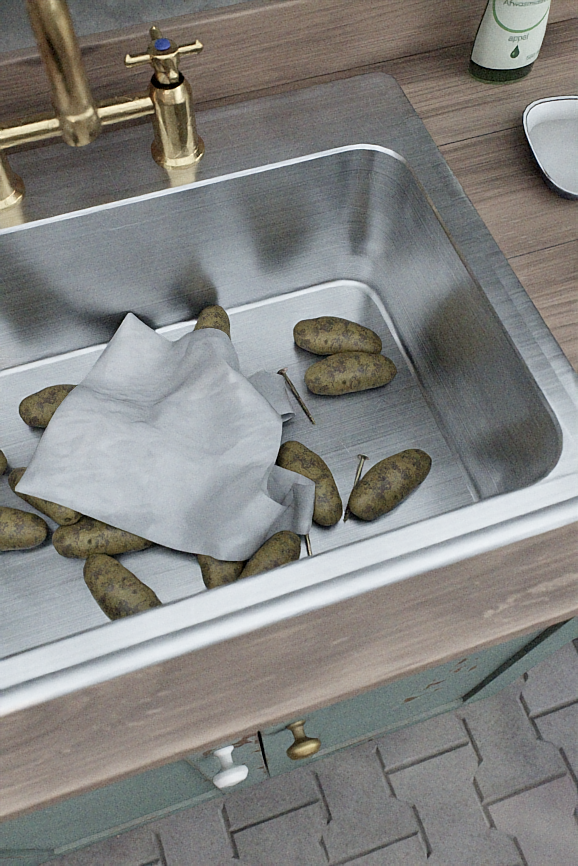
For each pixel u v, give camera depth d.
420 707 1.128
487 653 0.842
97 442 0.758
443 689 1.016
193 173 0.756
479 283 0.693
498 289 0.690
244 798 1.312
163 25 0.725
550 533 0.583
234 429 0.785
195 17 0.731
